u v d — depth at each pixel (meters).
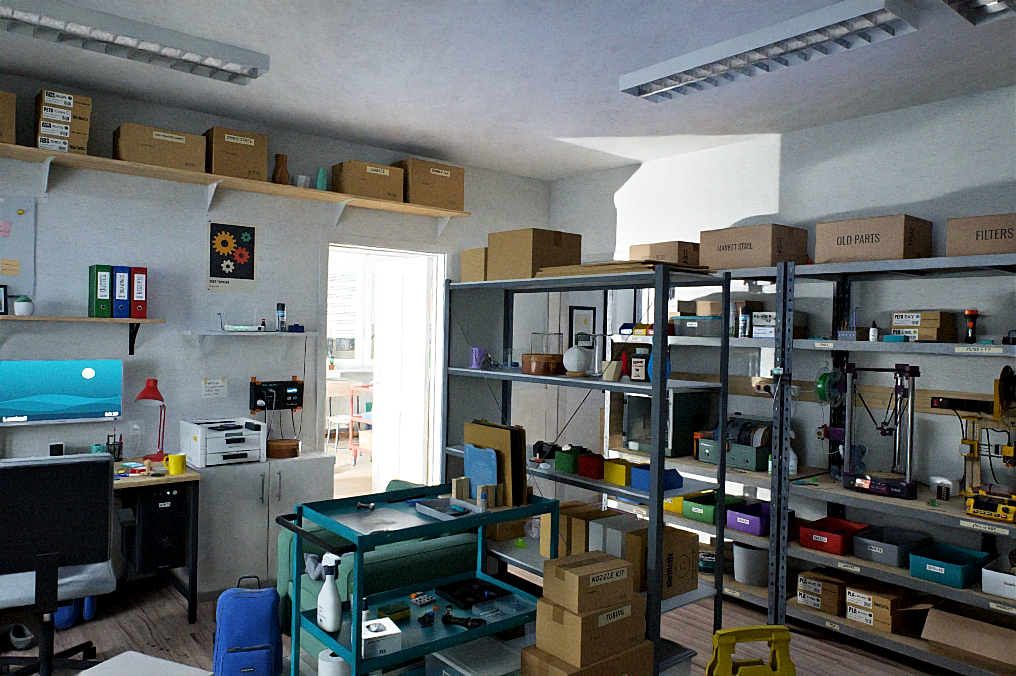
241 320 4.398
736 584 3.974
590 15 2.811
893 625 3.379
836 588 3.563
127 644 3.360
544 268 2.996
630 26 2.904
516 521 3.389
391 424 5.902
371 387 7.518
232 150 4.081
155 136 3.815
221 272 4.317
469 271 3.431
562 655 2.321
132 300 3.828
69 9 2.811
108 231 3.935
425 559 2.929
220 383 4.326
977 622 3.096
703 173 4.817
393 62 3.358
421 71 3.467
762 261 3.898
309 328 4.675
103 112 3.907
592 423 6.347
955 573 3.107
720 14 2.776
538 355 3.025
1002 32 2.881
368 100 3.930
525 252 3.124
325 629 2.352
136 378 4.039
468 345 3.593
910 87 3.534
